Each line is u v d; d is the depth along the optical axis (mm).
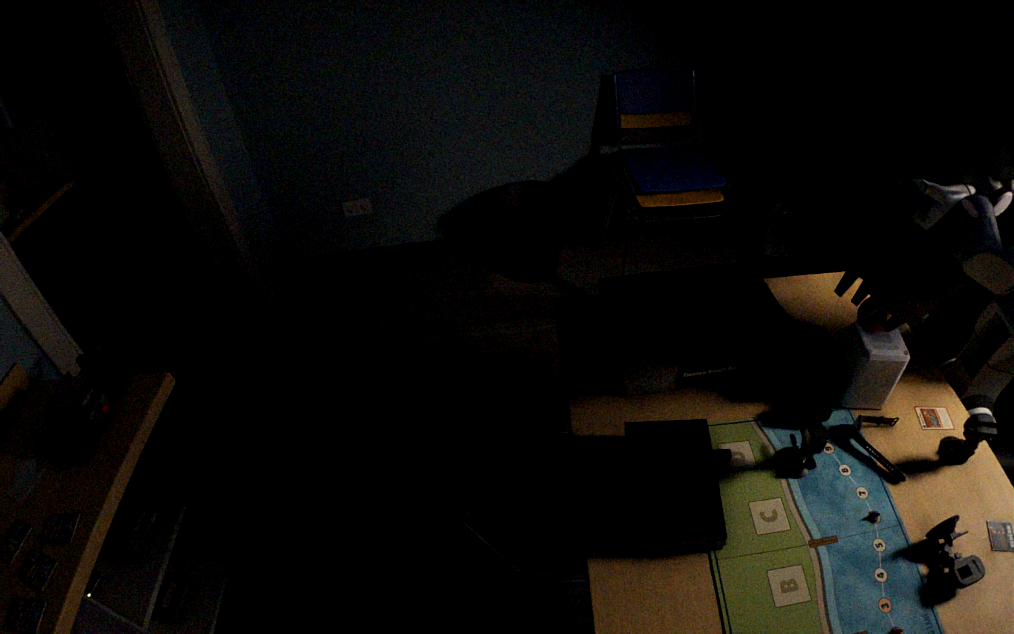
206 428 2054
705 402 1012
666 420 992
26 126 2135
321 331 2465
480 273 2676
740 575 738
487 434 1158
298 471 1861
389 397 2106
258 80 2142
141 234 2643
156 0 1557
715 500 818
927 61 1875
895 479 808
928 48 2000
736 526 804
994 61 1987
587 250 2732
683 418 990
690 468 869
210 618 1087
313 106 2251
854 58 2094
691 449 896
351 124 2325
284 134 2332
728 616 692
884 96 2032
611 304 1262
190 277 2864
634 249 2699
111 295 2662
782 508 813
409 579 1517
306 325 2512
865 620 637
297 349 2384
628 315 1226
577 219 2716
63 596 622
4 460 847
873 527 749
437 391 2107
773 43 2080
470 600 1453
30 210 2087
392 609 1444
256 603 1355
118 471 822
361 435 1970
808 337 1080
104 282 2605
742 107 2299
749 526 799
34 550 680
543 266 2510
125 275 2830
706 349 1116
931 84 1943
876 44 1994
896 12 1787
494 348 2260
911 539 716
